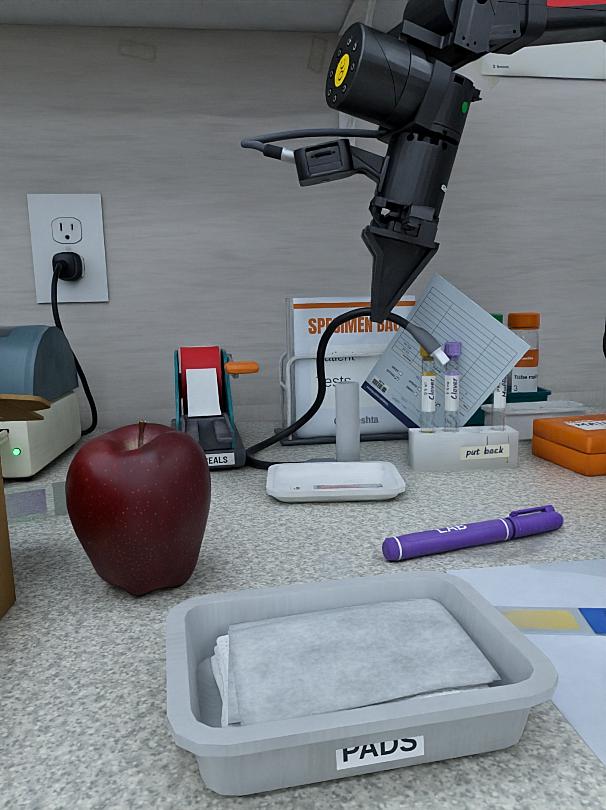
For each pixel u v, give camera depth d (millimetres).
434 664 242
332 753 208
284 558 399
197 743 192
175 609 274
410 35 492
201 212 785
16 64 733
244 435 751
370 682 232
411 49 491
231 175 782
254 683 233
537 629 309
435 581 298
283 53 765
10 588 341
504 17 511
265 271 807
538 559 389
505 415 682
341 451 592
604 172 837
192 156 773
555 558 390
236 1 677
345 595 292
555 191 834
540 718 245
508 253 841
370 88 485
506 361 566
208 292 803
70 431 680
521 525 417
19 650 300
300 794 210
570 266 854
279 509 490
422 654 249
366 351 698
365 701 221
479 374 585
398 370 633
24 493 473
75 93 745
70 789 215
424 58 494
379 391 656
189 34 749
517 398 769
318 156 531
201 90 761
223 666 254
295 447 687
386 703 224
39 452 587
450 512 475
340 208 805
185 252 792
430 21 510
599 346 879
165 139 766
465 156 812
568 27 544
